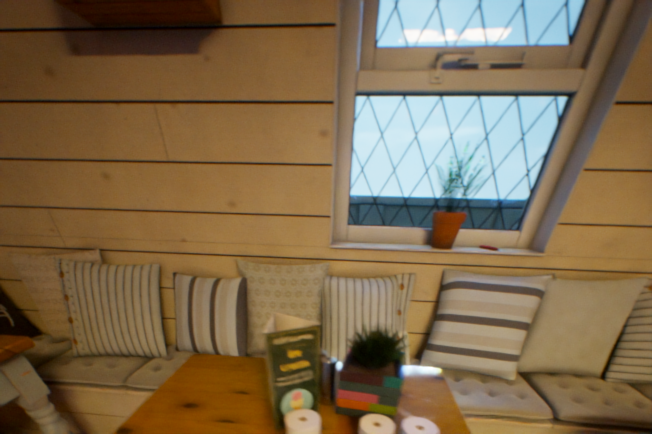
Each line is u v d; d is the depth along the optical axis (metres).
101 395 1.281
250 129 0.990
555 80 0.928
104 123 1.021
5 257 1.372
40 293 1.306
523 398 1.157
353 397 0.597
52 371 1.236
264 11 0.827
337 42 0.849
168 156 1.062
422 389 0.723
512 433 1.169
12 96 1.002
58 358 1.318
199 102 0.965
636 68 0.821
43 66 0.947
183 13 0.805
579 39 0.892
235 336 1.284
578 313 1.135
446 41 0.932
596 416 1.074
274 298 1.224
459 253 1.161
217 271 1.308
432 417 0.634
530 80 0.933
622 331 1.216
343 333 1.198
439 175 1.065
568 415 1.083
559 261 1.142
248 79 0.916
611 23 0.848
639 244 1.080
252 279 1.217
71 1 0.763
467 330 1.185
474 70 0.933
